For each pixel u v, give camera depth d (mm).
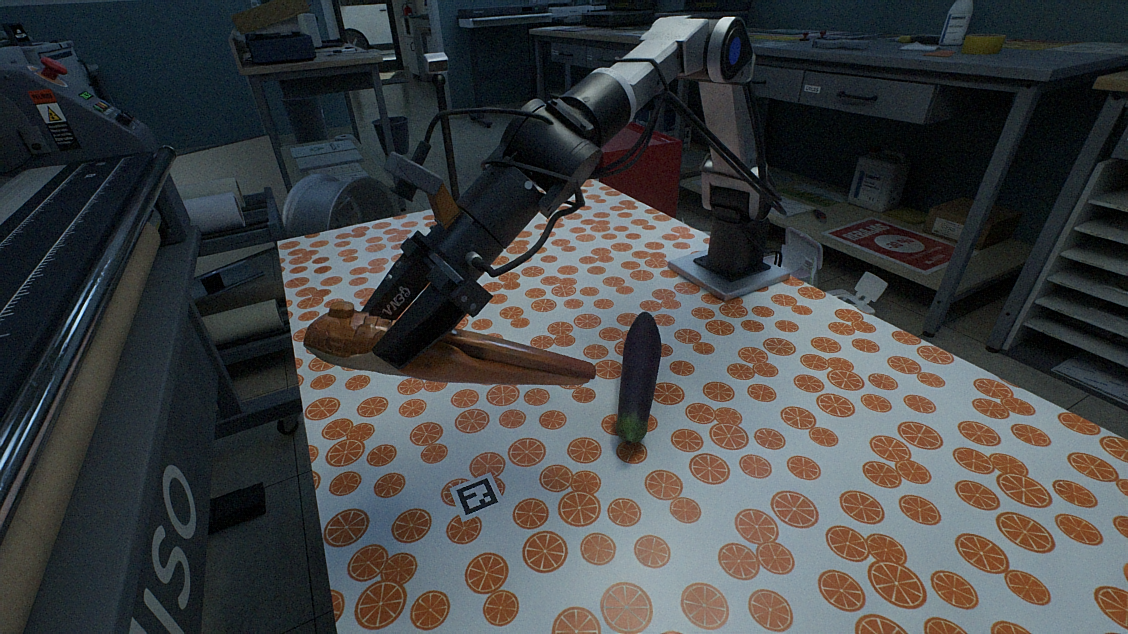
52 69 1030
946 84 1615
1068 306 1632
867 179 2414
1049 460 512
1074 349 1756
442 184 401
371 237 1071
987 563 426
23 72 985
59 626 471
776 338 706
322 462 553
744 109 654
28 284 587
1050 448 524
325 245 1046
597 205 1169
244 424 1497
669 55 499
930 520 462
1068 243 1575
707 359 674
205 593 1183
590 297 822
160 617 722
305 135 4224
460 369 432
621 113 461
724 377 641
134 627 653
